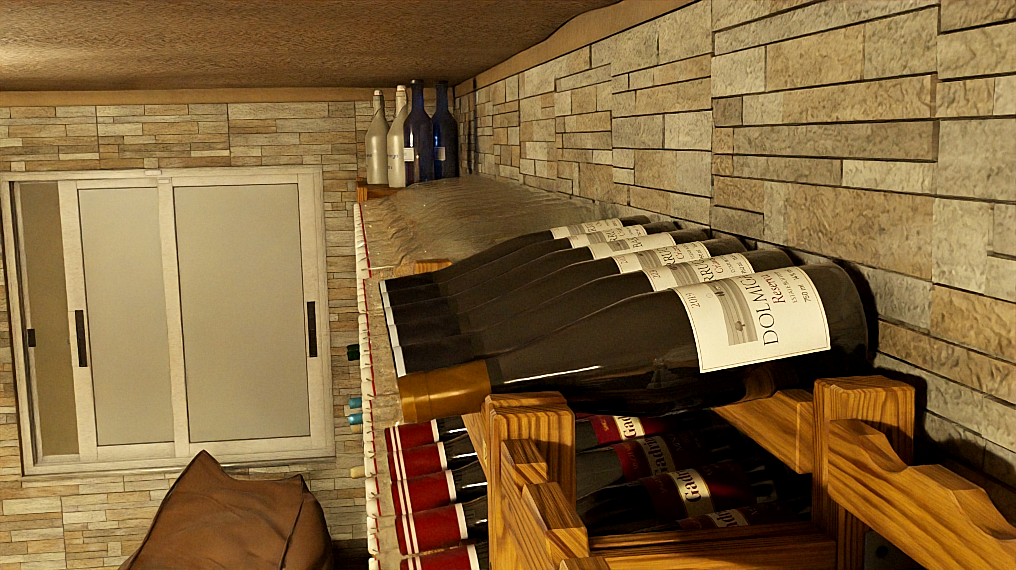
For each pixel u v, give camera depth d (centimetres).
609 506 79.6
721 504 79.5
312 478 365.1
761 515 72.4
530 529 49.6
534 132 201.6
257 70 261.0
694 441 90.3
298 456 366.0
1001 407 58.1
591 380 67.3
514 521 54.9
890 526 55.0
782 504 73.4
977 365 60.6
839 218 77.3
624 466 88.7
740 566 62.6
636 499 79.9
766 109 89.7
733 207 99.2
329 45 192.5
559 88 177.8
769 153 89.2
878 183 70.9
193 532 318.4
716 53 101.4
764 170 90.2
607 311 69.3
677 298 68.8
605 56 144.3
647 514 79.1
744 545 62.9
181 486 334.8
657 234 98.4
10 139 336.9
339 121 350.4
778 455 69.4
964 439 62.3
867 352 69.1
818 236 80.9
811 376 69.1
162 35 176.9
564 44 172.3
